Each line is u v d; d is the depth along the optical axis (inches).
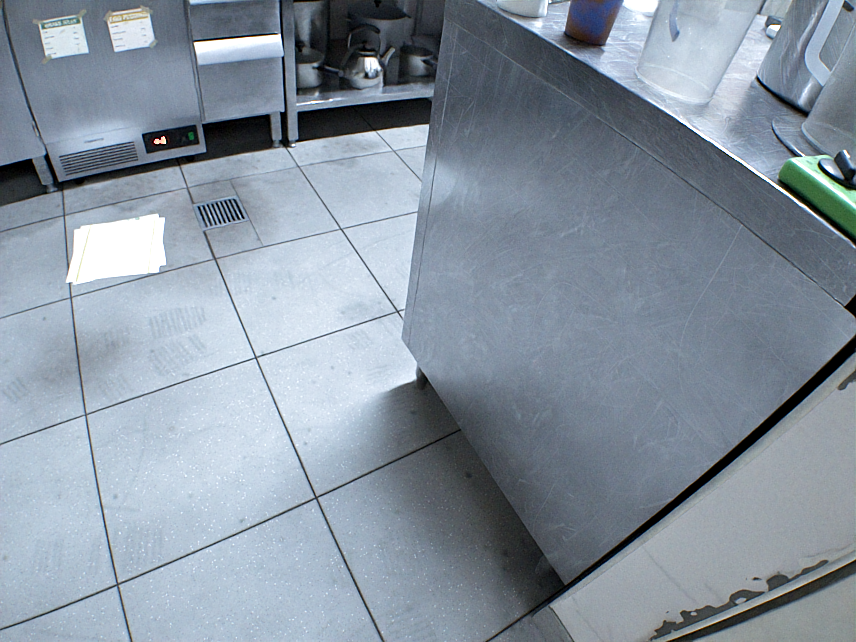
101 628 30.05
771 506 16.04
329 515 38.33
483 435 35.45
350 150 75.32
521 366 28.50
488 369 31.93
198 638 31.01
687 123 15.74
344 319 52.17
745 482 16.76
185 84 58.01
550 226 22.87
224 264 54.84
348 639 32.71
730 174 14.87
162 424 40.98
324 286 54.97
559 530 30.32
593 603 27.85
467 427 37.39
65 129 53.50
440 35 97.40
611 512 25.29
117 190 60.88
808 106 19.38
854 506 13.40
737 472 16.96
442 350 37.09
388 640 33.06
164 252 54.68
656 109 16.37
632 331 20.50
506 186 24.75
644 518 23.19
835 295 13.15
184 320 48.75
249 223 60.23
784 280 14.40
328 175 69.82
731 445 17.80
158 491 37.17
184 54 55.48
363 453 42.30
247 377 45.55
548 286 24.29
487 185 26.08
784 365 15.16
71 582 31.50
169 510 36.37
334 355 48.80
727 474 17.28
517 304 26.99
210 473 38.93
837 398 13.18
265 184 66.17
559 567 31.68
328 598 34.29
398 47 85.94
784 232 13.95
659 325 19.19
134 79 54.26
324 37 77.32
